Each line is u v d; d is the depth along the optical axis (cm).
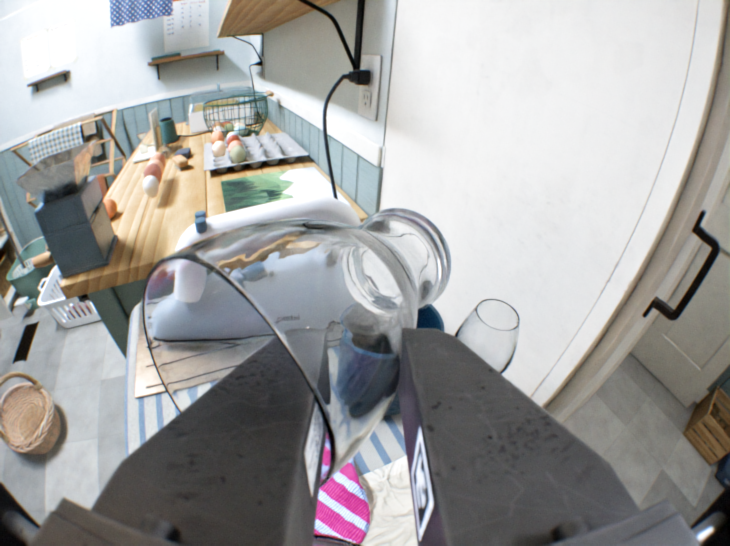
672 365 119.1
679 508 69.5
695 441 91.0
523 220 30.1
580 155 22.3
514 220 31.2
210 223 28.6
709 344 99.0
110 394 104.8
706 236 16.6
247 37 156.0
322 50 64.2
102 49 114.5
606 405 119.1
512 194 30.5
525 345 33.1
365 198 61.8
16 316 122.8
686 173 15.1
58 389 98.0
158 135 89.2
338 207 34.0
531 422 5.6
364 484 23.8
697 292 104.2
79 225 37.5
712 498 66.1
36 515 51.2
